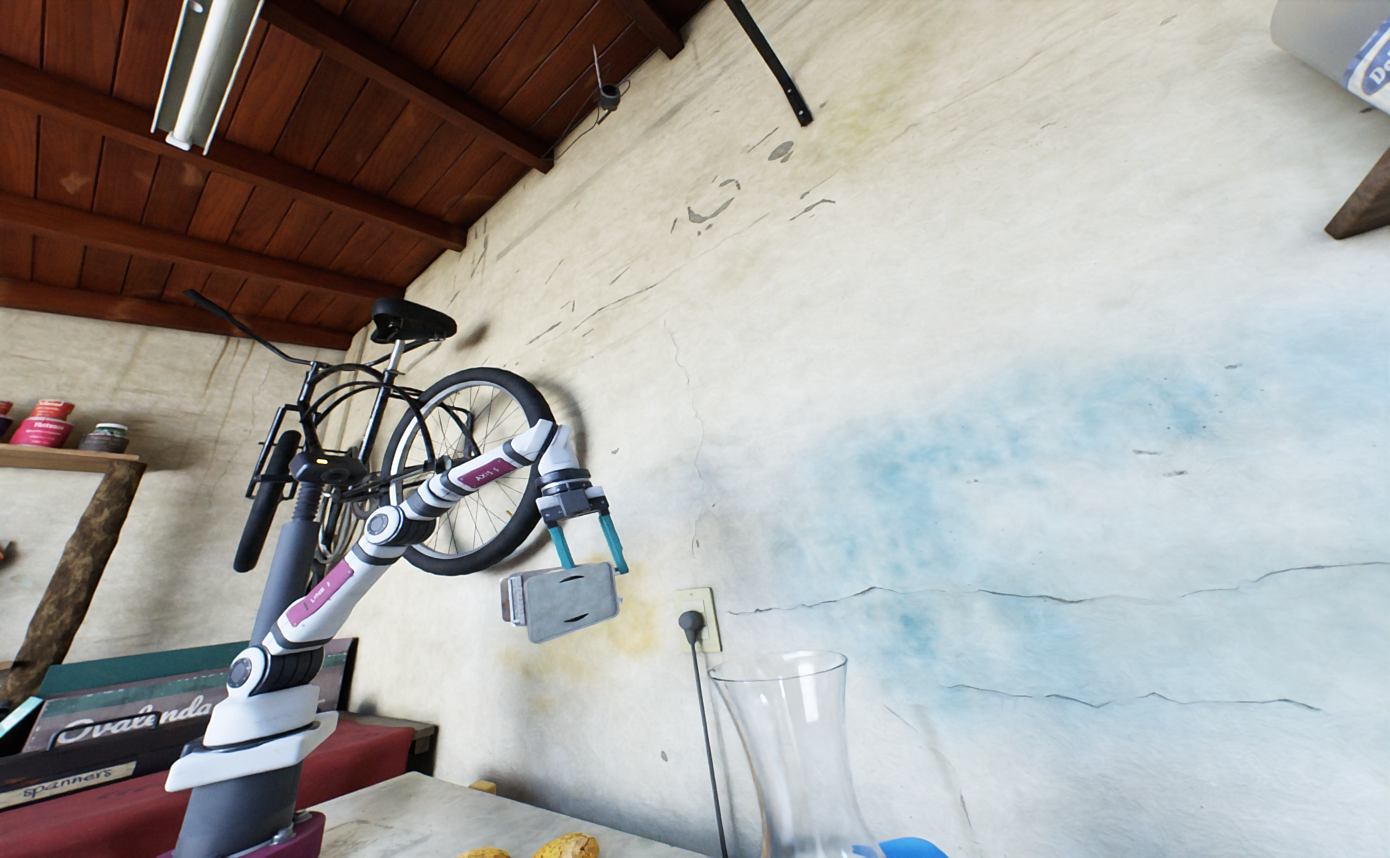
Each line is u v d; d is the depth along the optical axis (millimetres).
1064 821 423
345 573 631
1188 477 441
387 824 642
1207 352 459
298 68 1248
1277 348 431
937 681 512
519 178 1785
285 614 631
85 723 992
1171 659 413
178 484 1863
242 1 977
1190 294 481
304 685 641
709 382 858
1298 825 350
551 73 1409
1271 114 485
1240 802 368
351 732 1040
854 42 897
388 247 2001
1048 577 481
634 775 706
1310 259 436
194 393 2023
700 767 646
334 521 1808
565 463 593
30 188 1412
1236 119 501
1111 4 620
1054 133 614
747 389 799
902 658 539
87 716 997
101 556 1505
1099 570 459
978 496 541
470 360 1558
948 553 542
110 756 878
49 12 1032
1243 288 457
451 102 1345
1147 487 456
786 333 784
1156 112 549
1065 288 552
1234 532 413
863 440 646
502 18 1236
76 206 1502
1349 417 393
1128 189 543
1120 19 607
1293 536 392
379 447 1845
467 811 654
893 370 650
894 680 537
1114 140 568
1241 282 460
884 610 565
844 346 709
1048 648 465
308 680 645
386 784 792
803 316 773
